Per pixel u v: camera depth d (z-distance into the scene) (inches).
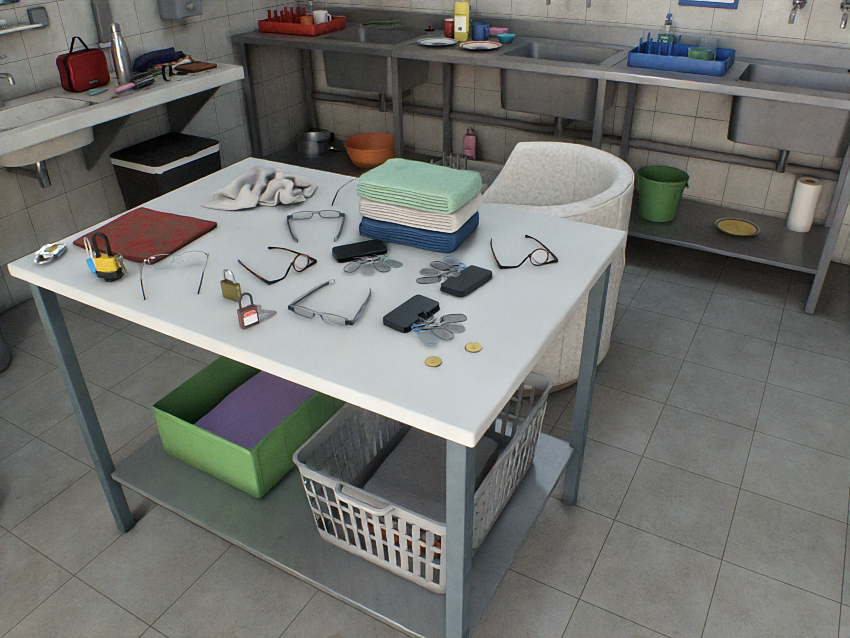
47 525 77.31
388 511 54.39
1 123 104.08
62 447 88.52
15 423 92.67
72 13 115.15
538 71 116.81
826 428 89.51
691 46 118.75
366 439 69.80
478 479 66.49
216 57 145.49
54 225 122.73
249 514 67.37
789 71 114.30
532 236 61.69
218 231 63.63
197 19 138.49
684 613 66.82
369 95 165.04
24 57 110.02
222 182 74.53
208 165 129.46
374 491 64.68
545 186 104.44
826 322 111.61
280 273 56.37
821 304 116.50
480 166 151.17
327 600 68.87
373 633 65.67
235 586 70.35
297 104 172.09
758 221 127.97
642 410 93.45
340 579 60.81
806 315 113.54
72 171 123.12
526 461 68.91
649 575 70.75
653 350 105.56
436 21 146.97
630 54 113.61
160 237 61.47
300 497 69.24
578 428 73.23
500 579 60.65
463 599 49.39
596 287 64.22
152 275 56.44
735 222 126.92
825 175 121.80
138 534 76.22
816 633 64.42
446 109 153.87
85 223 128.26
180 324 49.90
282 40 140.23
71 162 122.48
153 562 72.95
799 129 104.56
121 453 87.51
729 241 120.75
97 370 103.06
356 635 65.51
